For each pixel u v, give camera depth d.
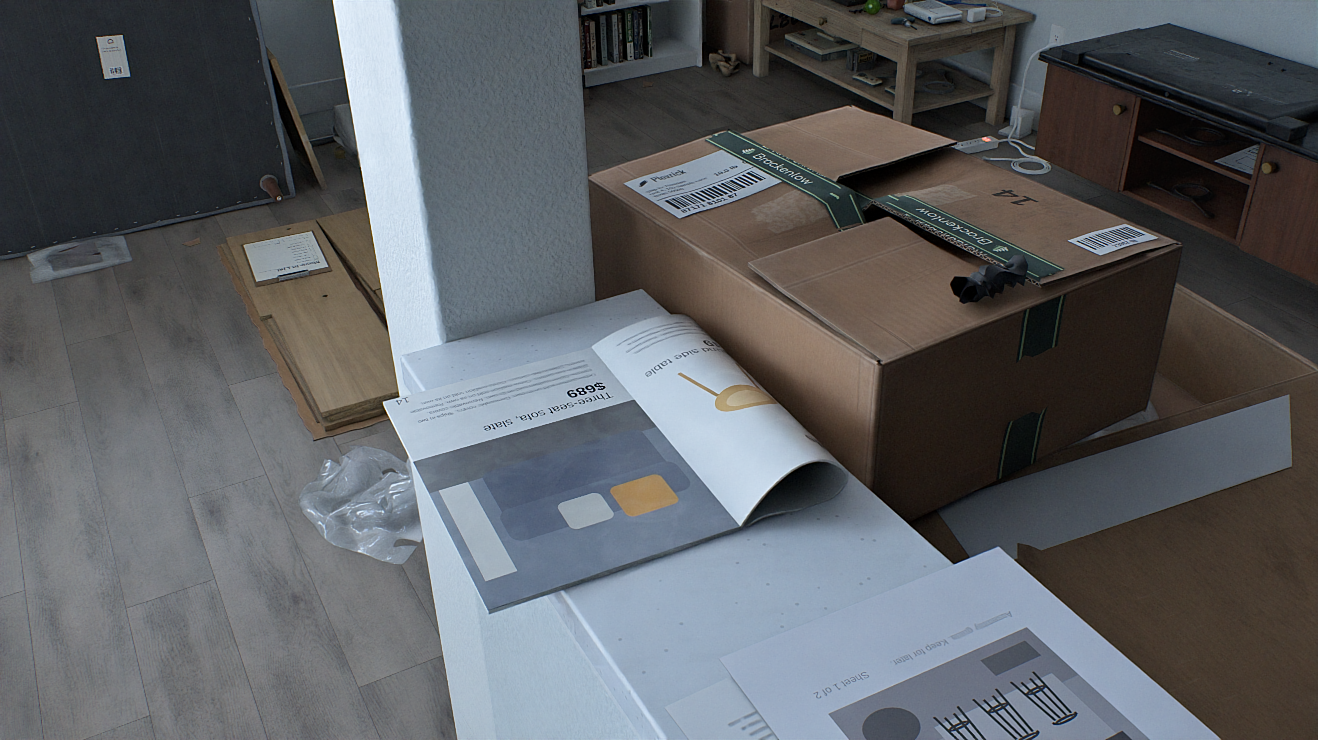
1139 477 1.048
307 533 2.657
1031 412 1.002
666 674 0.718
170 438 2.983
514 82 0.973
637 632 0.749
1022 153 4.368
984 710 0.686
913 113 4.770
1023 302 0.941
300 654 2.345
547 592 0.778
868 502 0.852
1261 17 3.628
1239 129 3.123
